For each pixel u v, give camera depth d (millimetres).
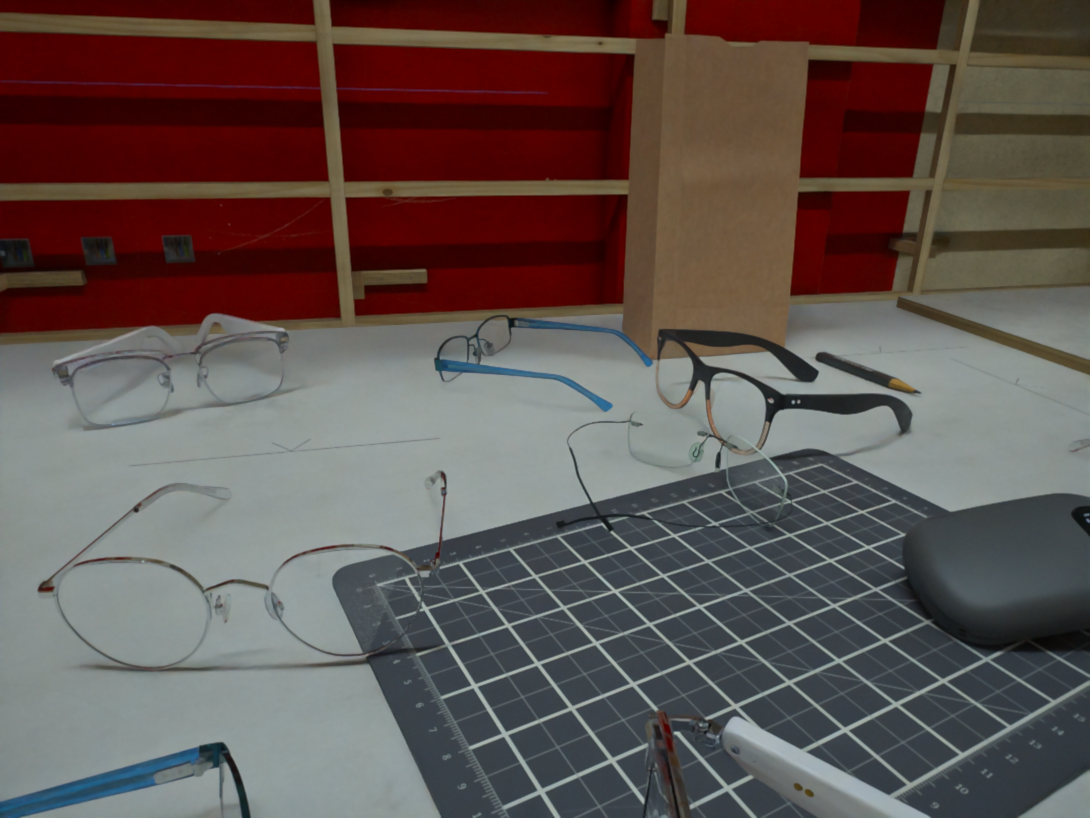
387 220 2218
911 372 619
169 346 606
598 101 2242
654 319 626
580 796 228
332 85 1874
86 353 503
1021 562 297
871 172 2542
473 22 2085
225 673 280
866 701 266
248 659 287
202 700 267
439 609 312
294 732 254
